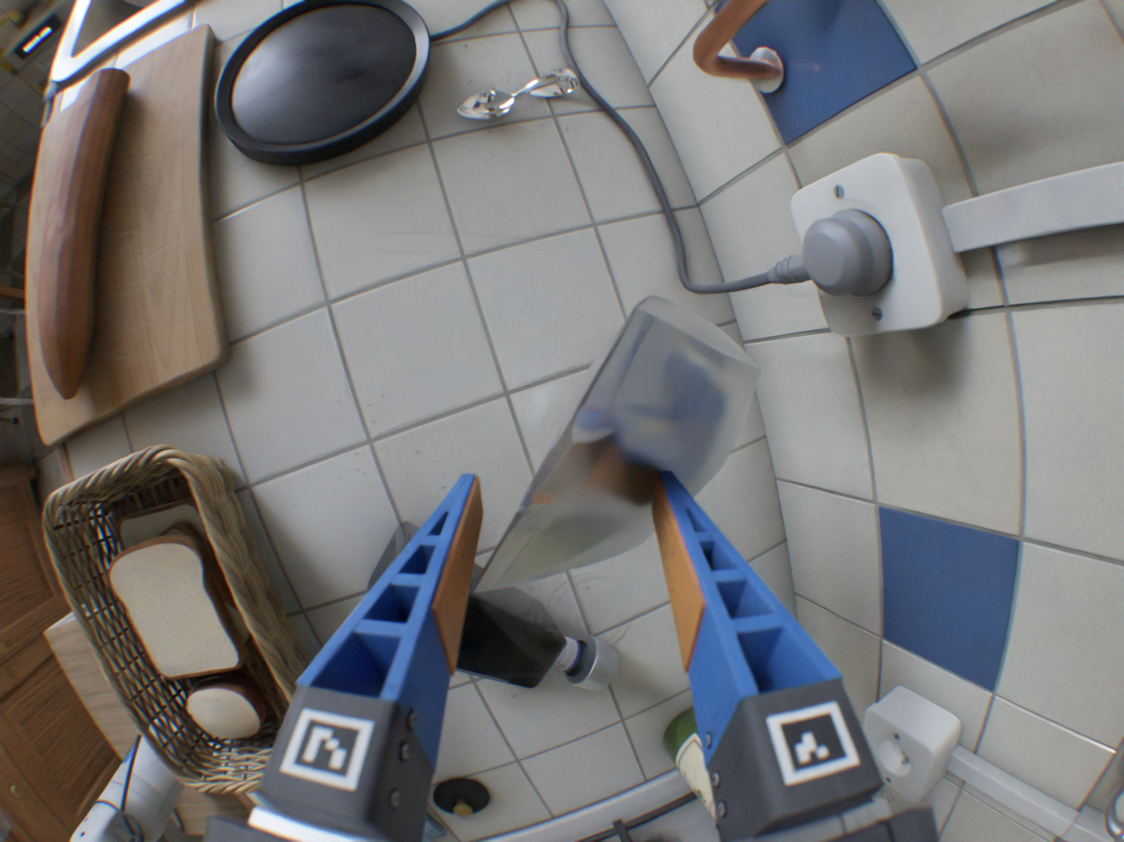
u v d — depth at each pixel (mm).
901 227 164
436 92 310
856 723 54
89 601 208
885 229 174
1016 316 144
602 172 345
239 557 249
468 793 337
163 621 238
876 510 281
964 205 143
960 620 212
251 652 294
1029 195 108
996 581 182
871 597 300
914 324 177
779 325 325
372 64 280
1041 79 76
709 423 147
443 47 307
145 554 234
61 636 373
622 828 362
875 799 307
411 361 321
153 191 240
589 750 372
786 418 353
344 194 301
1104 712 85
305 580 309
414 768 64
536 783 362
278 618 281
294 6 249
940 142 146
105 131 194
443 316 325
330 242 301
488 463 338
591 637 339
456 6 305
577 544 133
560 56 331
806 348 306
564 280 343
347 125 282
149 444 272
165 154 239
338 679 72
